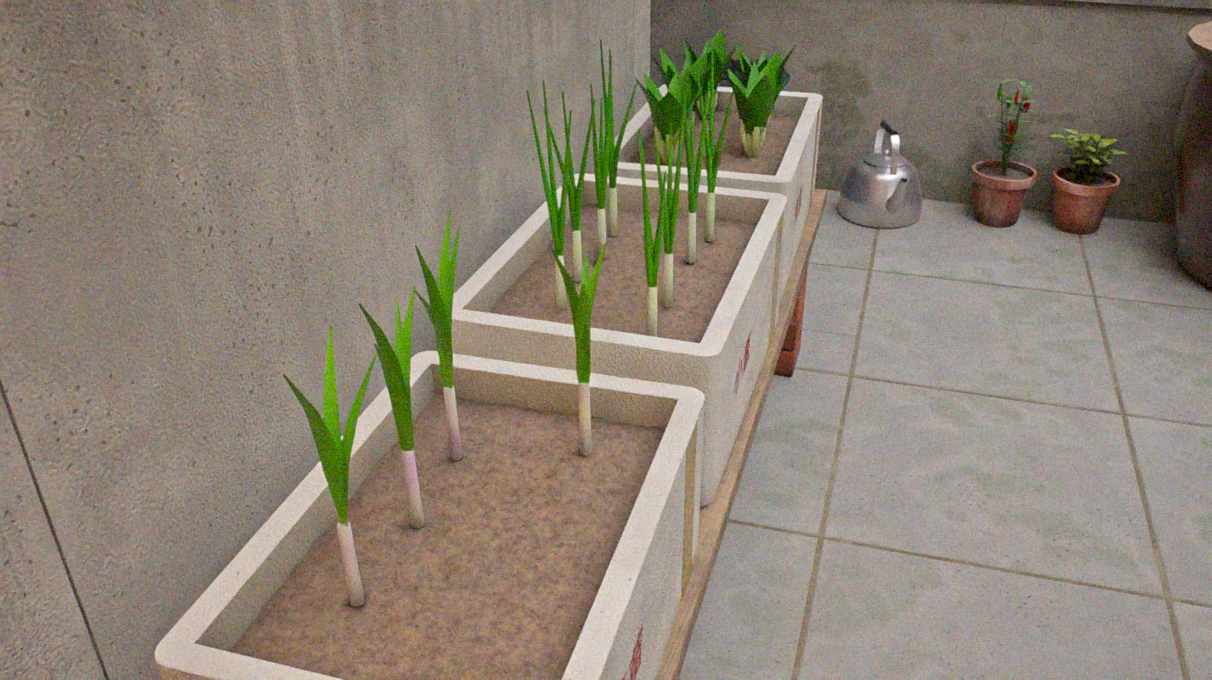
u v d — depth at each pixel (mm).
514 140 1366
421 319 1167
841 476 1722
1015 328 2162
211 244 788
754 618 1438
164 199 731
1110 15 2463
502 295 1243
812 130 1714
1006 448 1785
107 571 724
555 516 891
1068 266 2424
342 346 1003
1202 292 2298
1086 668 1346
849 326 2180
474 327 1109
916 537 1583
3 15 579
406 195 1090
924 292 2314
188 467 798
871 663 1362
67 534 682
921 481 1706
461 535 870
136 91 689
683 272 1293
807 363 2047
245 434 866
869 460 1760
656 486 865
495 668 741
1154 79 2501
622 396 1002
